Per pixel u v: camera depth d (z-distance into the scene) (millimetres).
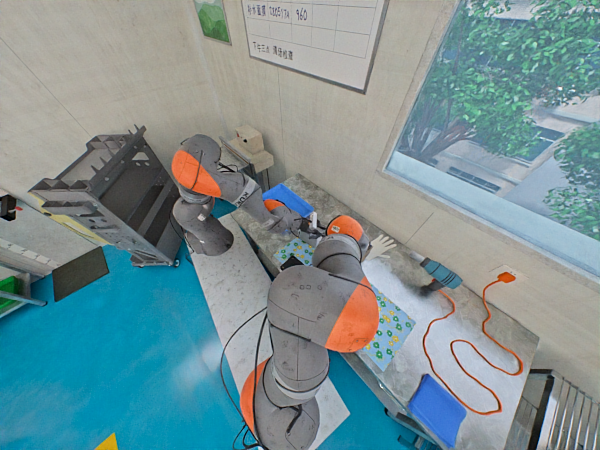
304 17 839
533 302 778
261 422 476
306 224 935
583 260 737
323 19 786
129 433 1201
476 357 787
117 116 1559
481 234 786
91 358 1446
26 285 1653
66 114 1379
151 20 1379
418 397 709
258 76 1292
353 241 546
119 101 1516
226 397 1292
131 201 1438
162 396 1303
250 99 1514
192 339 1505
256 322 1015
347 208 1303
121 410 1266
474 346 805
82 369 1406
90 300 1710
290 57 1008
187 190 787
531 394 1033
